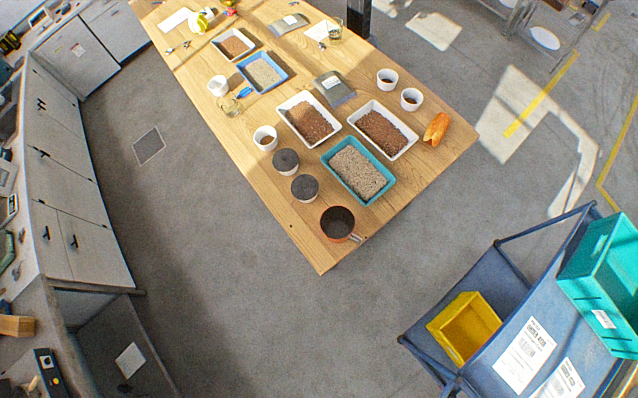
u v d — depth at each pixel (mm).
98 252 1507
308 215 907
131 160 2176
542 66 2192
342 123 1021
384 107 991
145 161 2153
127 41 2459
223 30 1304
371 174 923
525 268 1583
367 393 1426
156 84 2486
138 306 1720
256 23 1296
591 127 1907
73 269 1195
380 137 972
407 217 1798
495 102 2068
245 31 1279
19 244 993
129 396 1268
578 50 2265
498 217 1730
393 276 1672
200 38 1302
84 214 1592
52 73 2079
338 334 1576
